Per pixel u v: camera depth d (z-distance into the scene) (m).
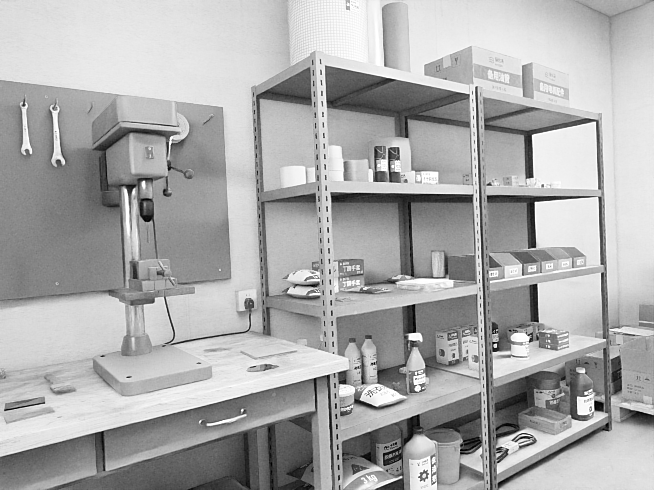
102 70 1.827
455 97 2.390
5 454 1.070
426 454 2.176
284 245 2.278
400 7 2.398
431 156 2.861
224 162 2.073
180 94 1.998
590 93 3.951
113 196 1.690
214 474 2.070
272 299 2.124
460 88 2.246
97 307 1.810
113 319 1.842
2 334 1.639
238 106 2.148
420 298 2.083
